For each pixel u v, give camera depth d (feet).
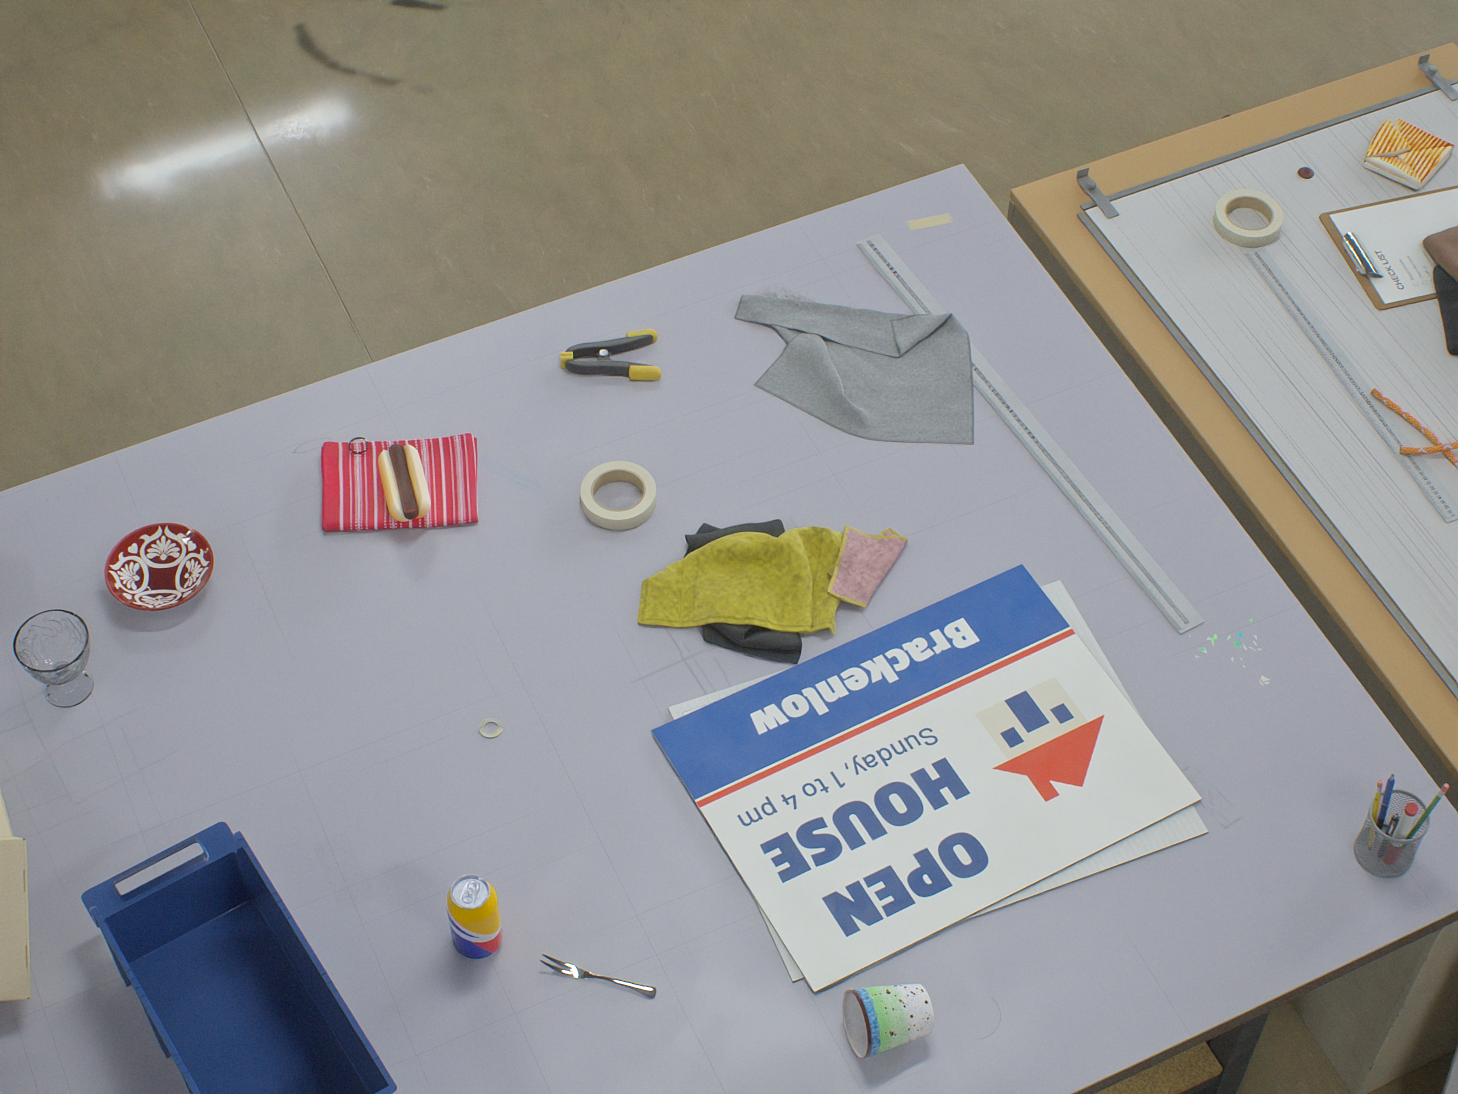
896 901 10.274
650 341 12.251
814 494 11.675
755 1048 9.878
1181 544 11.496
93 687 10.964
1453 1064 12.113
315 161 17.365
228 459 11.799
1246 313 12.402
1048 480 11.735
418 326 16.364
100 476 11.731
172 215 17.025
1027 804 10.573
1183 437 12.121
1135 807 10.564
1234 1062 12.279
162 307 16.472
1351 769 10.716
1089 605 11.272
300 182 17.230
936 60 18.060
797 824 10.508
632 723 10.859
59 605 11.249
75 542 11.479
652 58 18.059
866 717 10.852
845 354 12.231
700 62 18.032
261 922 10.216
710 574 11.304
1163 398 12.177
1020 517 11.593
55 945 10.146
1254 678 11.020
